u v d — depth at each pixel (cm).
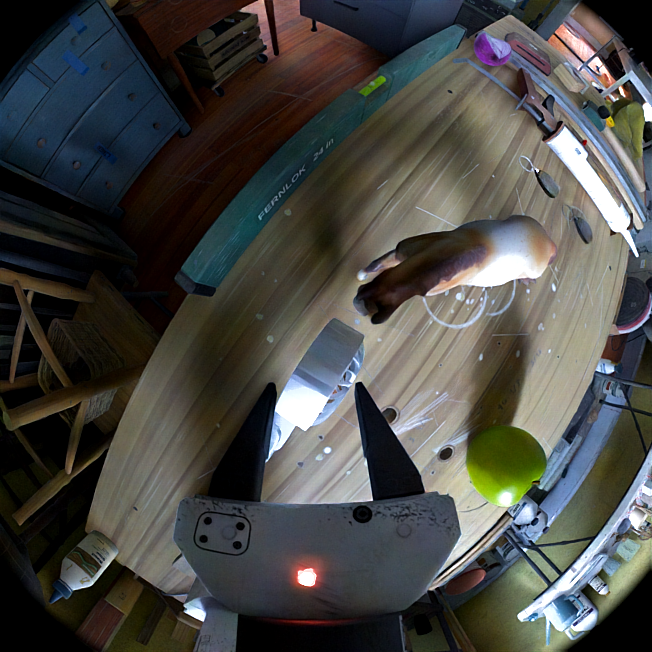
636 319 77.6
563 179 26.7
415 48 20.3
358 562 6.7
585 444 110.5
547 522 88.7
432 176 25.8
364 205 25.6
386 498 10.0
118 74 44.5
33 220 39.6
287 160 20.1
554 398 27.0
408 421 26.2
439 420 26.3
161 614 33.5
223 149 102.5
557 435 27.3
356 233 25.6
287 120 103.4
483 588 94.5
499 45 21.1
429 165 25.8
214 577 5.6
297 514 8.5
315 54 102.8
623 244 27.5
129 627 24.2
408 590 5.5
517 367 26.6
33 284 32.1
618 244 27.4
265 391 16.2
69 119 41.3
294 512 8.5
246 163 103.2
